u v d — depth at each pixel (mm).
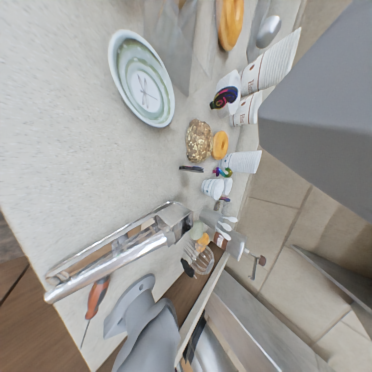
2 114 71
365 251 281
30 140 82
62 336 250
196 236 302
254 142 436
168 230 154
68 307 136
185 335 263
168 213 185
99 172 122
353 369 323
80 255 123
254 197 479
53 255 111
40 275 108
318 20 286
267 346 348
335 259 322
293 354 337
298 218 374
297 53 324
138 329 167
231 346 445
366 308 217
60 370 210
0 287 341
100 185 126
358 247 288
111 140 122
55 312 288
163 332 164
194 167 175
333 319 341
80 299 145
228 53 246
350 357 324
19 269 400
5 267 402
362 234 281
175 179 228
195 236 302
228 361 484
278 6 330
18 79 71
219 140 277
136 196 168
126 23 104
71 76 88
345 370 336
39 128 83
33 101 78
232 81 224
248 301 465
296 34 211
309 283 375
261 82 284
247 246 536
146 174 170
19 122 76
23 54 70
